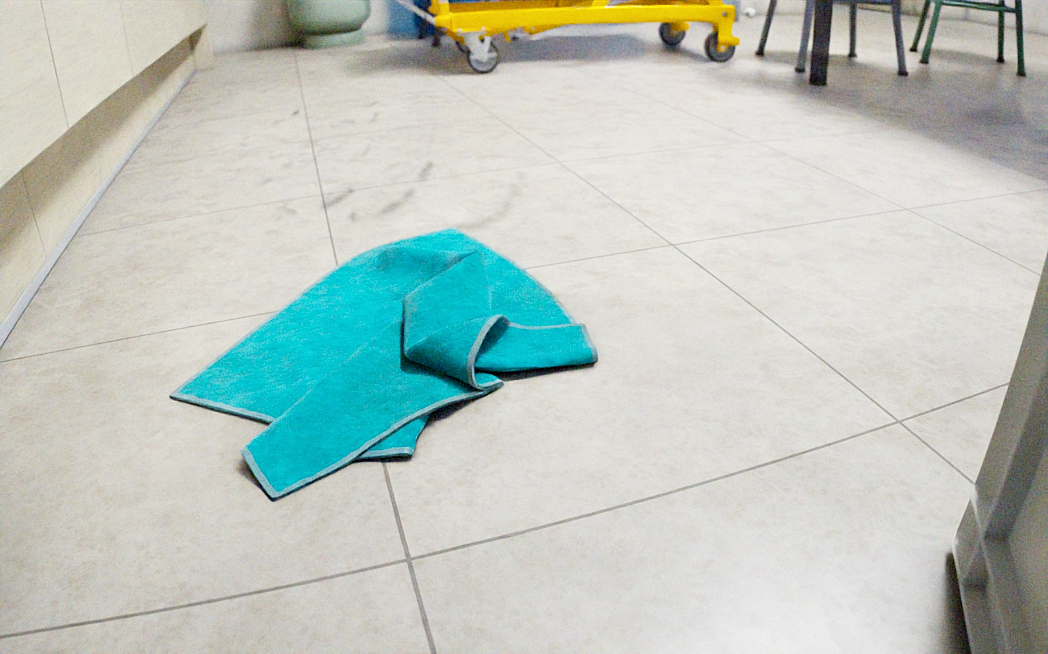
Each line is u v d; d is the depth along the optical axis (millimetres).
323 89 1672
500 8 2058
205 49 2185
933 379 497
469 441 462
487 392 508
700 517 392
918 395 481
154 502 414
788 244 729
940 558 347
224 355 563
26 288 683
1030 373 293
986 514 313
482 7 2049
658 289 646
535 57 1966
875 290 629
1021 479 281
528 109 1342
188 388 521
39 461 448
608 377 522
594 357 533
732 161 1001
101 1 882
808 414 470
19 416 497
